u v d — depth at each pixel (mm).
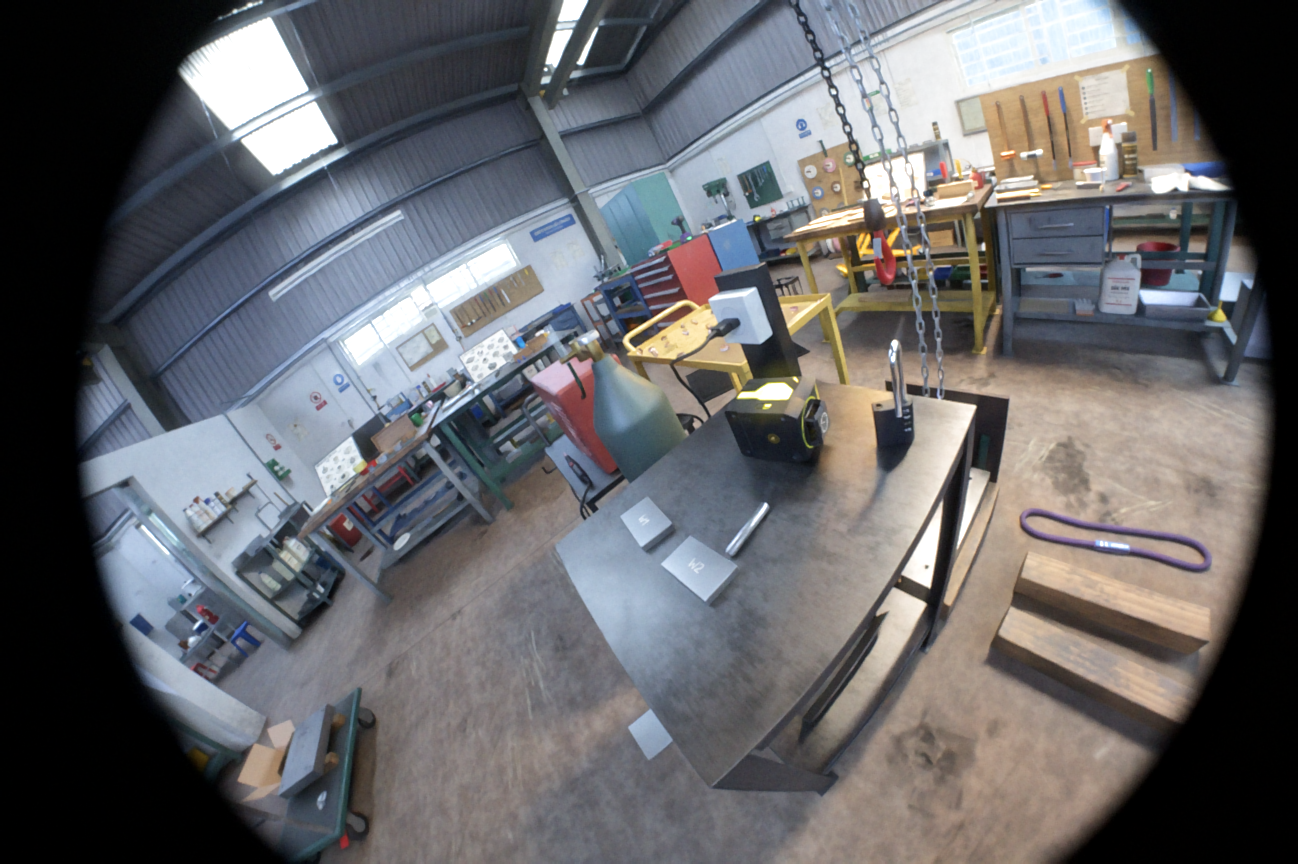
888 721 587
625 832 553
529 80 3785
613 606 362
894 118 2768
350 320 3629
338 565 2603
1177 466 532
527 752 820
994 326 1618
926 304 1878
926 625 604
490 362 2552
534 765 775
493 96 3872
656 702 248
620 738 804
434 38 2430
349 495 1654
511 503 2341
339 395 3688
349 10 1503
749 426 446
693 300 2875
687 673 263
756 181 4697
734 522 399
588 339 671
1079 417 904
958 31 1751
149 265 1680
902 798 428
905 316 2199
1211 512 385
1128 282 849
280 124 1991
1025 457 944
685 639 294
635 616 339
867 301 2283
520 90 4061
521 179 4689
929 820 365
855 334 2306
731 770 181
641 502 487
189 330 2318
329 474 1955
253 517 2146
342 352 3600
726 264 3009
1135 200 597
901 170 1683
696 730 215
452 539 2297
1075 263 913
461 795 700
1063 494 759
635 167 5669
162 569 2064
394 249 3891
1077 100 735
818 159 3747
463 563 1964
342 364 3658
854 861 359
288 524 2292
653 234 3419
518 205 4752
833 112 3214
